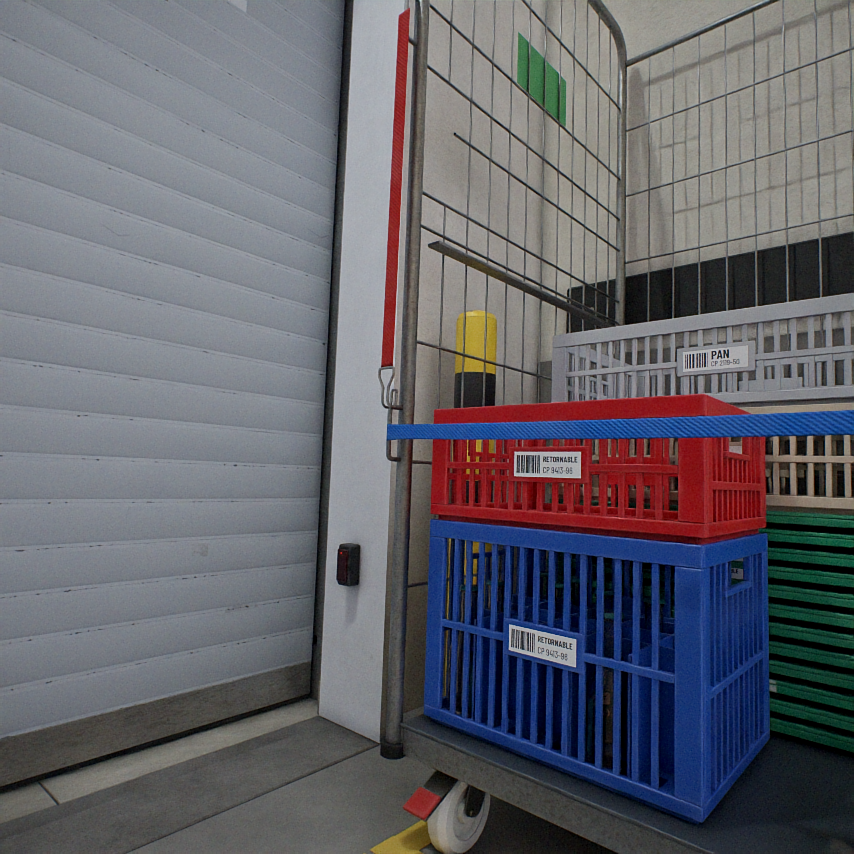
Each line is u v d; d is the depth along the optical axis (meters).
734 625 0.769
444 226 1.028
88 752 1.104
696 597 0.664
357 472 1.369
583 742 0.739
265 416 1.407
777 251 1.351
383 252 1.375
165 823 0.943
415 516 1.354
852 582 0.842
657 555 0.696
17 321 1.042
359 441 1.373
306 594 1.480
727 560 0.735
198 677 1.266
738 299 1.397
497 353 1.614
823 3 1.360
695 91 1.536
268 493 1.407
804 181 1.354
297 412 1.475
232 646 1.327
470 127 1.092
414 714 0.942
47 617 1.062
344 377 1.428
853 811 0.691
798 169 1.364
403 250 1.350
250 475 1.373
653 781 0.680
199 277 1.295
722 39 1.502
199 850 0.879
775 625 0.897
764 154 1.415
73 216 1.112
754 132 1.378
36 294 1.064
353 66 1.510
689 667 0.663
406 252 0.960
